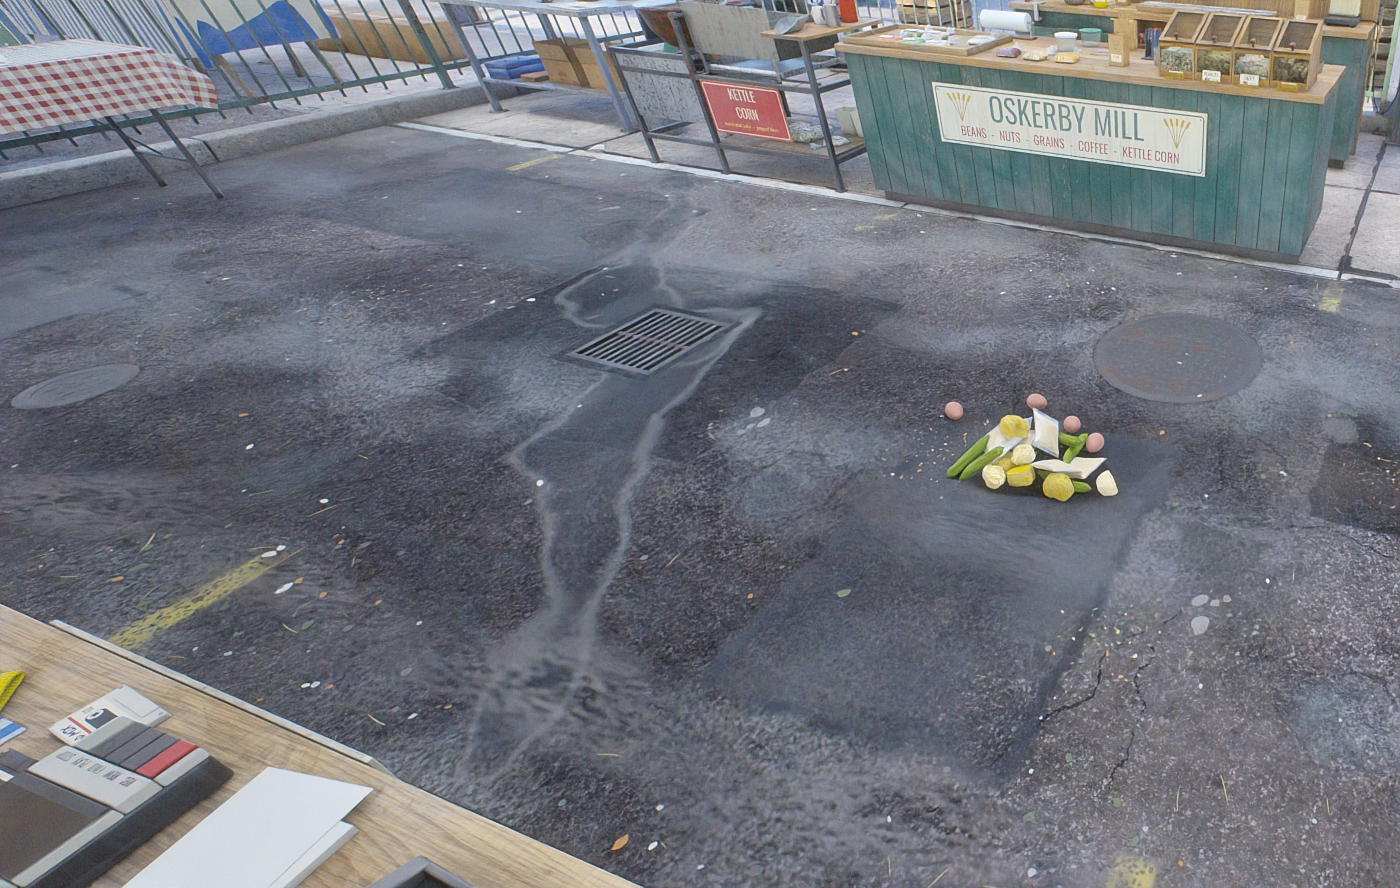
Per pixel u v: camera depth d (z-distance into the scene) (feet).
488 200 13.653
